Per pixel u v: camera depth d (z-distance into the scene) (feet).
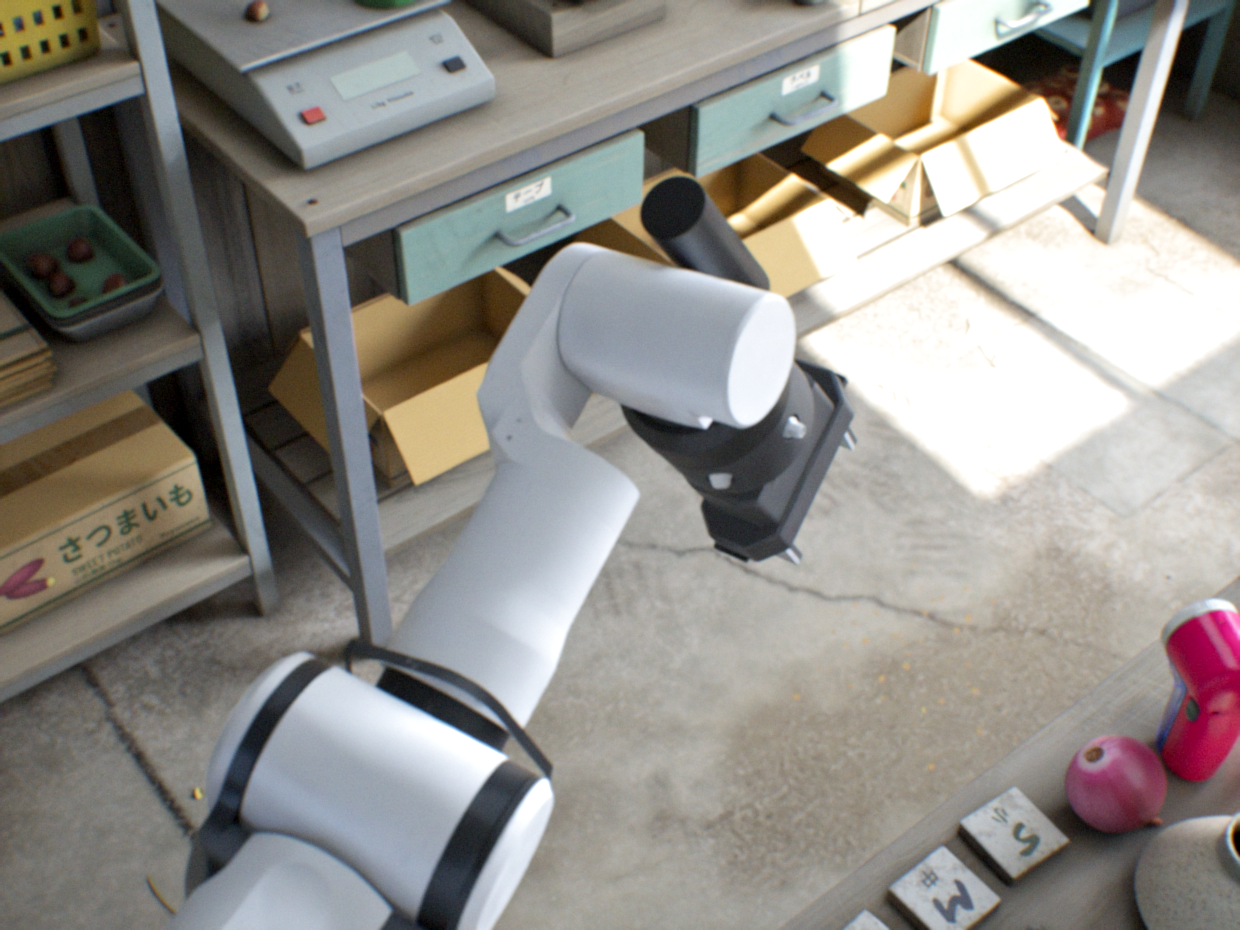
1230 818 3.750
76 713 7.339
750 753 7.224
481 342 8.571
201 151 7.674
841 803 7.030
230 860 2.035
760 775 7.135
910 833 3.950
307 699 2.091
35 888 6.655
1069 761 4.120
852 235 9.395
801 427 2.653
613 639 7.718
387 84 6.144
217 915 1.942
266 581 7.652
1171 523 8.371
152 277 6.451
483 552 2.266
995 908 3.769
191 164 7.678
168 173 5.998
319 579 7.985
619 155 6.714
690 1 7.110
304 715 2.074
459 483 7.769
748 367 2.340
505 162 6.322
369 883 2.044
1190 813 4.006
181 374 8.186
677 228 2.399
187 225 6.188
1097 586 8.025
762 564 8.107
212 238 8.008
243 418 8.147
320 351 6.324
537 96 6.470
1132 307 9.768
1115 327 9.616
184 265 6.299
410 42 6.268
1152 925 3.691
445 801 2.026
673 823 6.939
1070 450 8.785
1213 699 3.802
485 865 1.994
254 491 7.253
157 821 6.909
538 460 2.307
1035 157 9.572
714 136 7.049
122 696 7.416
